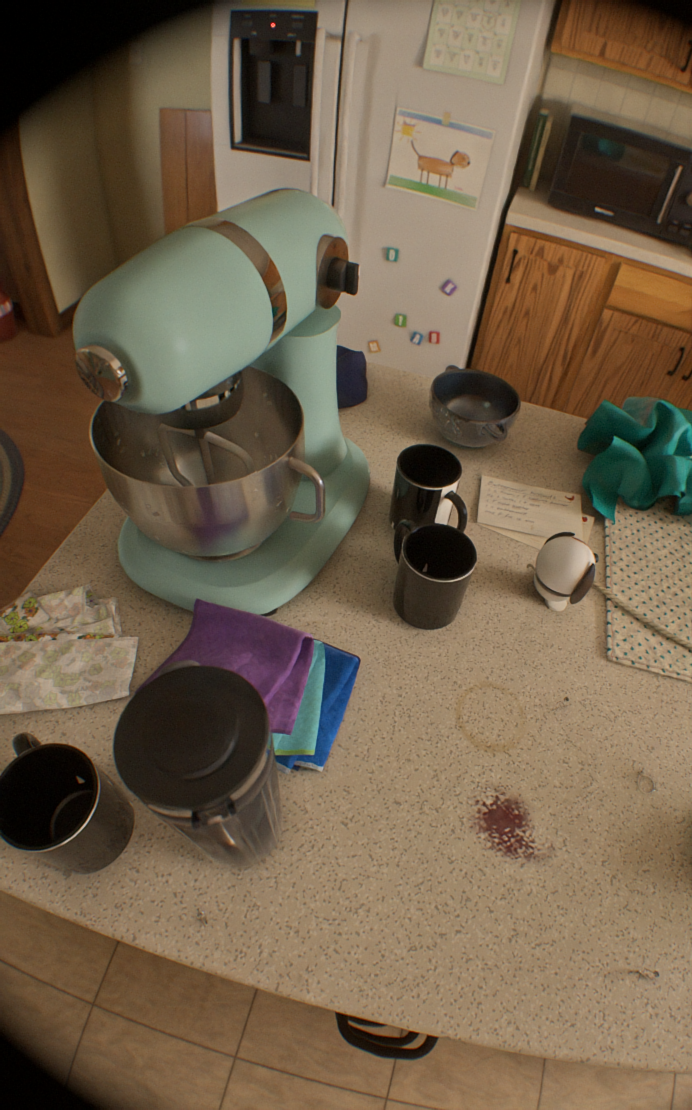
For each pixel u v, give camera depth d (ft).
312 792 1.608
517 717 1.865
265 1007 3.465
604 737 1.868
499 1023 1.303
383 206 5.052
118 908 1.328
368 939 1.389
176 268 1.200
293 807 1.573
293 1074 3.233
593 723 1.895
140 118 6.866
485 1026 1.295
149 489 1.446
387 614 2.045
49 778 1.362
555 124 6.142
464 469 2.641
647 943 1.471
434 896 1.481
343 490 2.252
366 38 3.939
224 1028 3.338
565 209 5.822
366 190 4.963
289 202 1.532
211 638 1.817
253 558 1.964
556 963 1.412
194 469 2.038
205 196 7.311
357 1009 1.282
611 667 2.054
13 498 5.818
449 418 2.525
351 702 1.805
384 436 2.703
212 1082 3.111
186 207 7.456
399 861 1.526
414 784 1.670
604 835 1.656
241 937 1.342
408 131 4.486
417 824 1.598
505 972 1.383
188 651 1.803
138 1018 3.268
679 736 1.913
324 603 2.032
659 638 2.160
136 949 3.537
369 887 1.471
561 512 2.534
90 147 7.109
